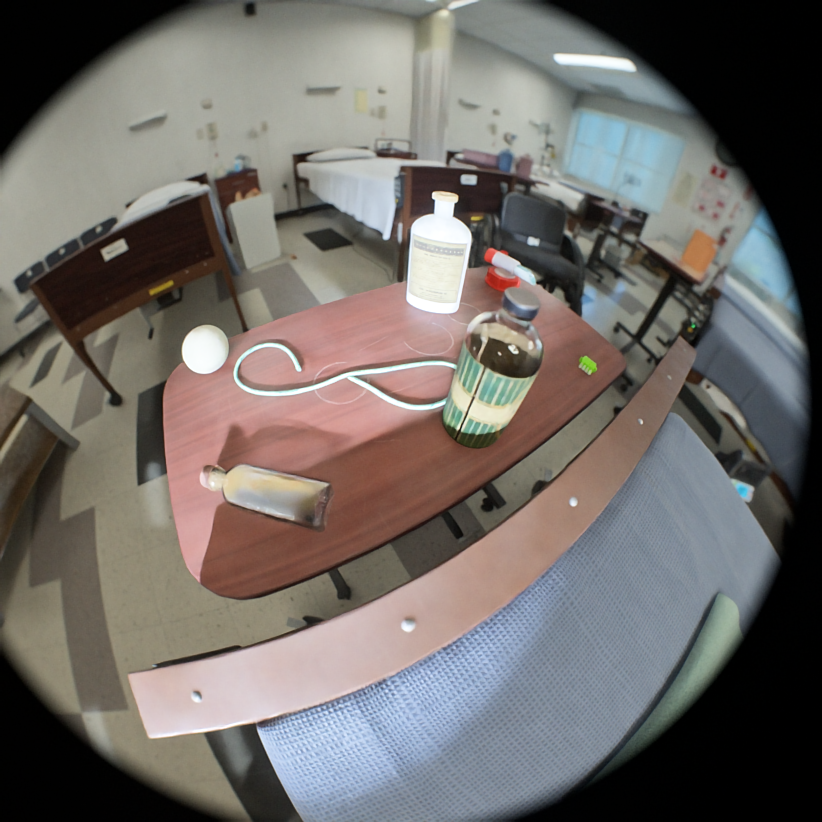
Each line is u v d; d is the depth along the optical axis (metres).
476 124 2.710
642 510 0.279
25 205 1.103
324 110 2.067
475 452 0.310
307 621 0.688
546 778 0.097
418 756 0.139
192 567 0.230
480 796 0.098
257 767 0.385
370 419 0.340
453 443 0.318
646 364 1.434
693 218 1.934
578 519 0.182
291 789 0.111
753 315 0.818
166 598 0.731
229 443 0.321
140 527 0.887
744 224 1.259
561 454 1.075
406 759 0.138
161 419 1.219
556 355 0.407
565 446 1.097
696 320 0.617
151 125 1.396
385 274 1.942
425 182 1.235
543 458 1.070
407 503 0.278
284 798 0.316
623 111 1.981
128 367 1.469
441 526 0.934
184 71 1.139
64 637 0.516
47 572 0.667
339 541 0.256
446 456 0.309
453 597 0.158
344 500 0.282
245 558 0.242
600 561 0.250
